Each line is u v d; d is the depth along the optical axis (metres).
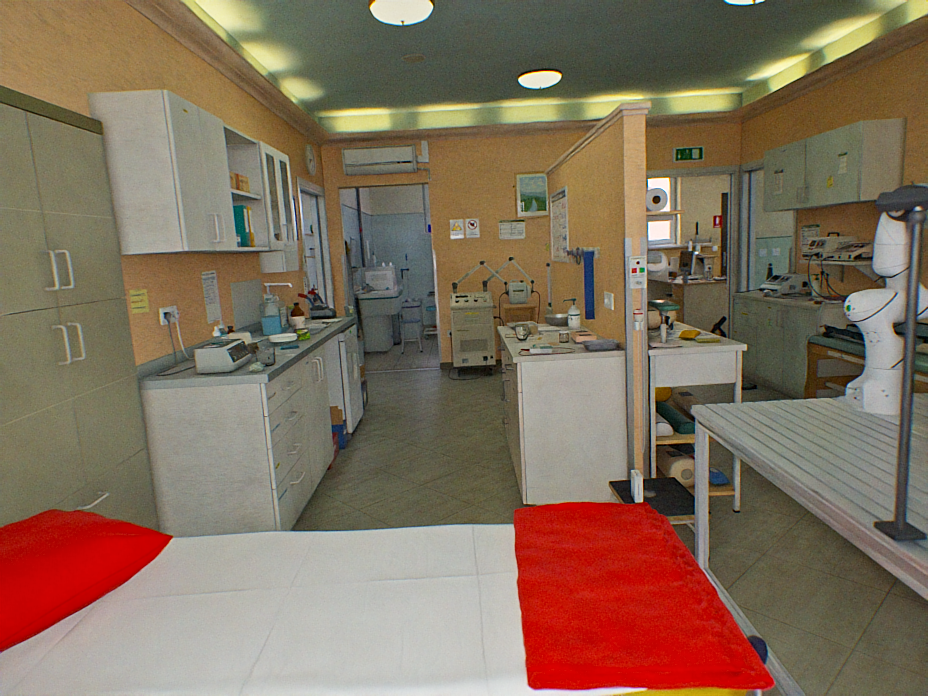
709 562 2.641
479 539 1.701
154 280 2.942
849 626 2.173
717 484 3.163
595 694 1.113
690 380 2.985
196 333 3.369
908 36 4.206
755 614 2.267
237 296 4.000
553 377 2.991
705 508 2.160
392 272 9.121
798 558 2.635
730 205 7.039
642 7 4.119
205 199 2.807
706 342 3.054
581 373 2.990
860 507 1.308
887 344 1.898
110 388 2.451
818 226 5.489
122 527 1.591
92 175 2.415
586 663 1.123
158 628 1.375
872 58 4.647
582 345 3.195
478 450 4.260
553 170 4.755
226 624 1.374
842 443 1.684
